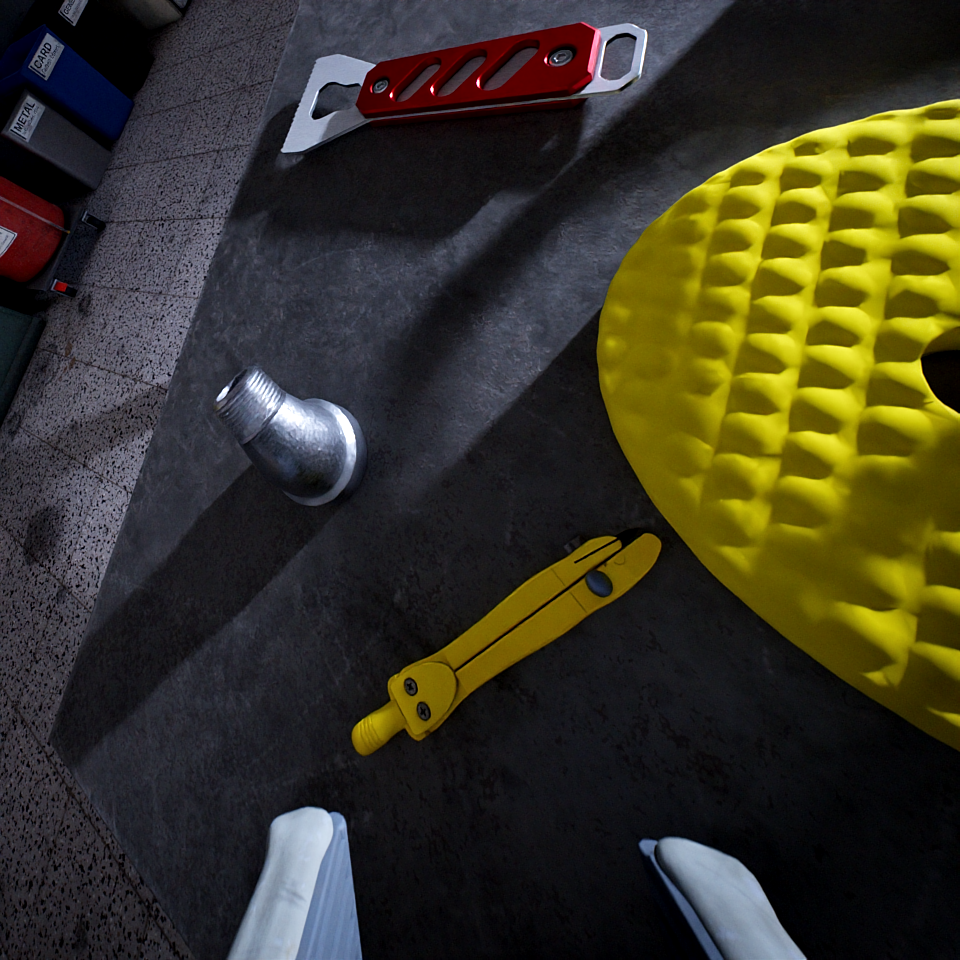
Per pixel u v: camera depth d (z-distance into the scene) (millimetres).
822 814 110
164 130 2236
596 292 181
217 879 175
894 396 114
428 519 183
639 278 155
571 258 191
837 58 167
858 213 131
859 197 132
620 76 211
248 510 229
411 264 233
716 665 128
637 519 149
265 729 186
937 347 124
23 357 2053
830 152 140
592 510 156
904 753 107
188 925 174
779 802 114
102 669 241
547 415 174
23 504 1685
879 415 114
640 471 137
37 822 1141
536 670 148
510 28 257
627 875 122
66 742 235
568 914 125
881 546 107
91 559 1389
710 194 153
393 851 150
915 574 103
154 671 223
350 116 289
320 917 69
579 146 208
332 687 178
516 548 163
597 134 206
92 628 255
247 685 196
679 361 141
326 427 196
